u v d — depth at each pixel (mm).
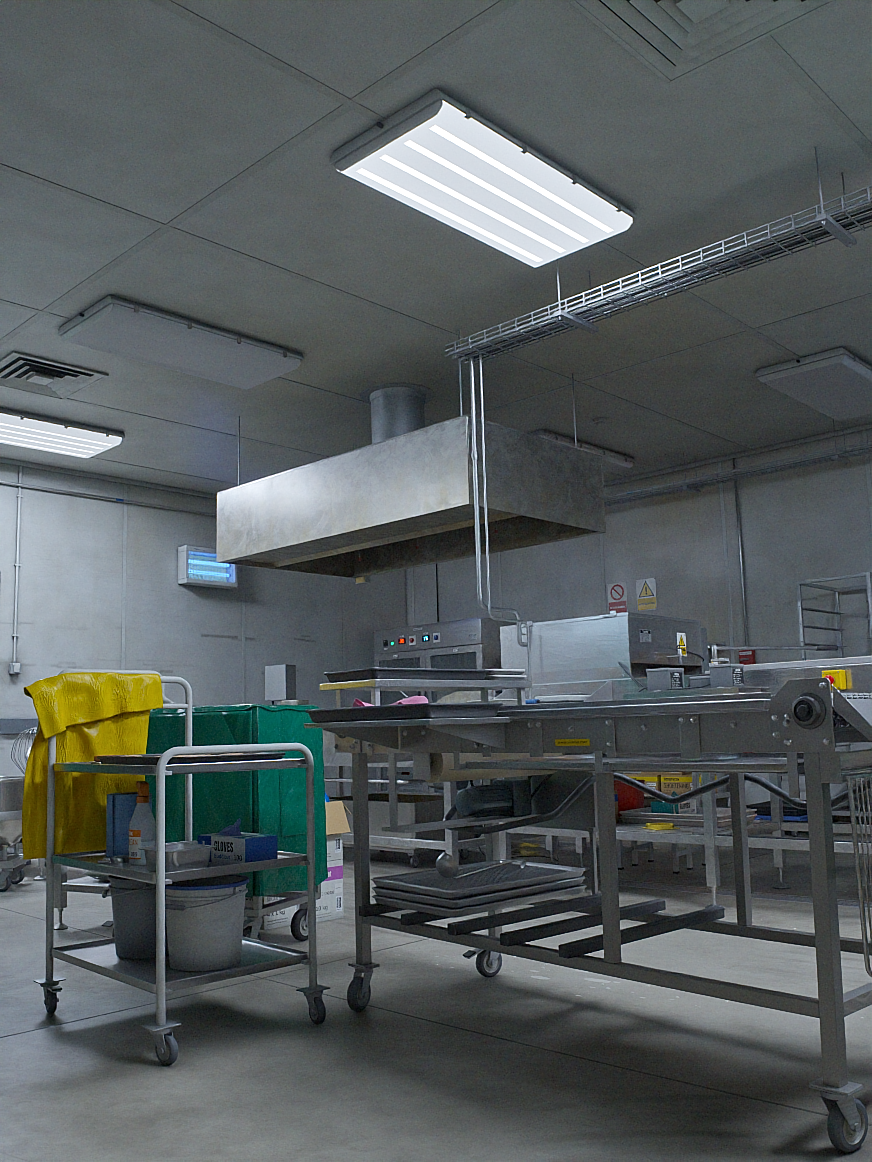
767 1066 2354
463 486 5244
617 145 3759
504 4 2982
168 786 3842
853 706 1967
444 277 4858
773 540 7961
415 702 2657
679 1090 2224
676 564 8558
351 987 2929
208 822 3747
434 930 2745
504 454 5471
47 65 3186
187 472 8358
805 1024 2668
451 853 5320
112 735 3280
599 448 7921
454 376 6250
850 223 3848
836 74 3341
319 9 2985
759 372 6238
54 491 8043
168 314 5148
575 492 5918
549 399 6743
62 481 8103
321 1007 2807
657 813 4924
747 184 4054
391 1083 2332
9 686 7597
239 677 9142
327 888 4415
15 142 3605
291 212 4195
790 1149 1884
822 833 1910
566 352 5892
